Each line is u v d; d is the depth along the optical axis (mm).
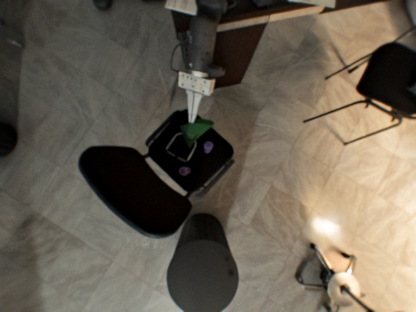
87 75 1320
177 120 803
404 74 845
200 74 376
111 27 1367
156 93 1312
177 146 787
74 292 1150
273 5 570
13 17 1363
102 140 1266
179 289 699
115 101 1300
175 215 522
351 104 930
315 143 1289
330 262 1196
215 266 711
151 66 1336
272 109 1313
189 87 410
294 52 1368
